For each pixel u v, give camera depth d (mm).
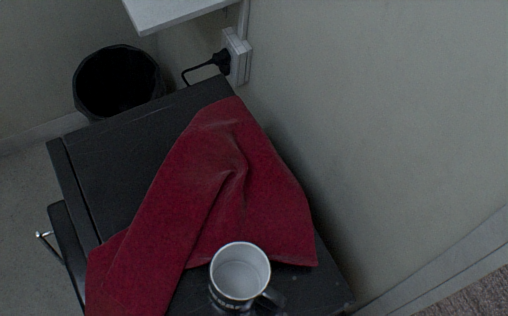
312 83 837
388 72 619
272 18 899
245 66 1077
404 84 594
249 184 798
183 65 1667
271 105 1049
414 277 678
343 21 682
